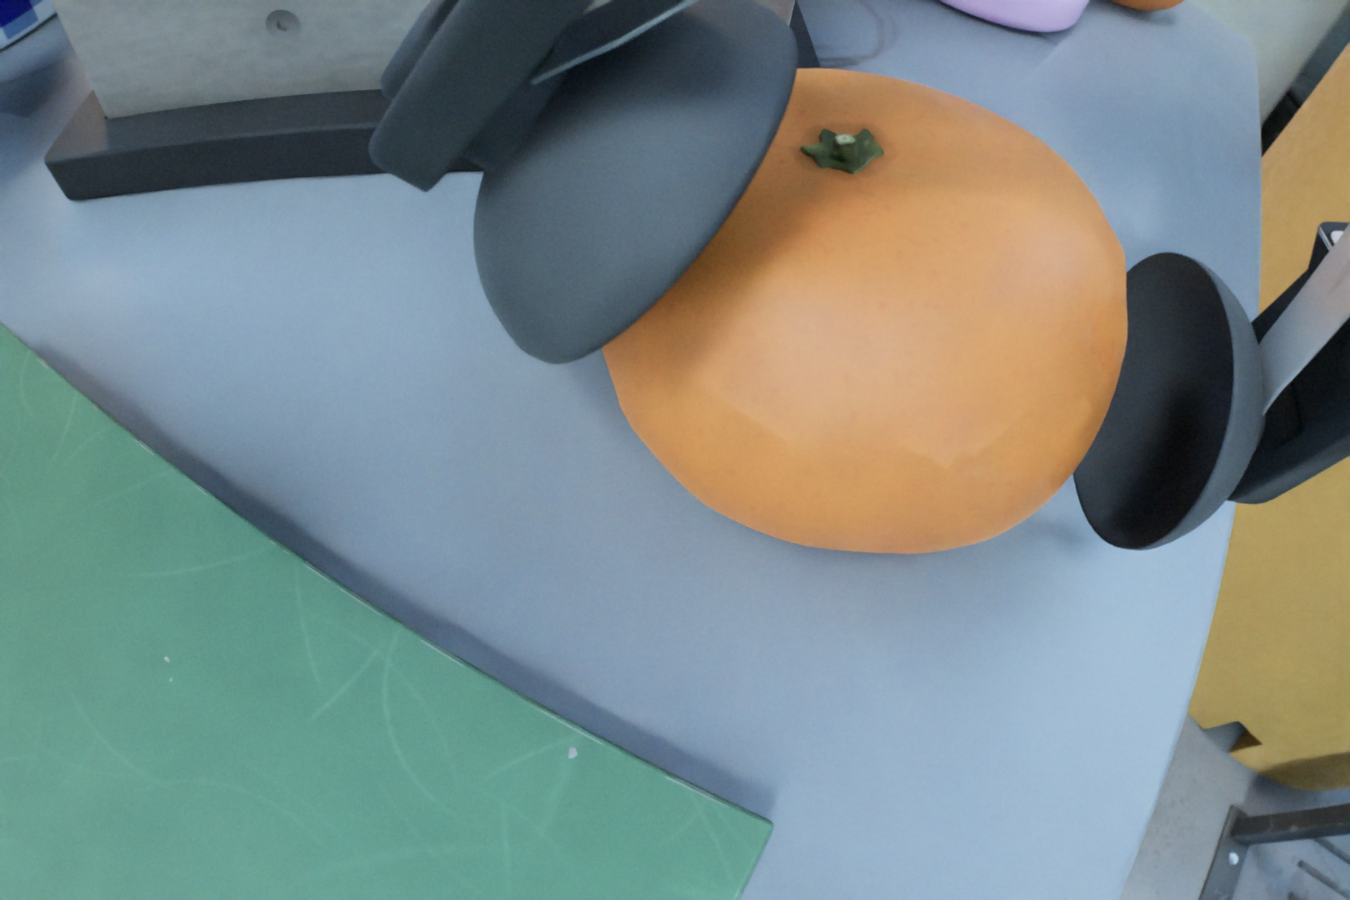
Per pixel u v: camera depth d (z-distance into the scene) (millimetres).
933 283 64
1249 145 186
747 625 95
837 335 66
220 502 83
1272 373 69
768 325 67
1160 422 92
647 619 94
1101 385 69
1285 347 66
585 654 91
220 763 68
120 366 103
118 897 58
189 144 115
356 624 78
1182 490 83
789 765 86
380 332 112
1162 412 92
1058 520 108
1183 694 95
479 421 106
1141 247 145
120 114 117
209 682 72
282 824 66
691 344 71
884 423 66
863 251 66
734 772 85
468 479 101
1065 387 65
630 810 72
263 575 79
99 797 63
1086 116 171
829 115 78
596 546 98
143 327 108
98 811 62
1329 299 57
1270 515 641
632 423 84
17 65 149
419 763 71
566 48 51
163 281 113
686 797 73
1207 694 784
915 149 72
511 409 107
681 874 69
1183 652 98
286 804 67
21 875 56
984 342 63
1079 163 158
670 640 93
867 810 84
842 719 90
